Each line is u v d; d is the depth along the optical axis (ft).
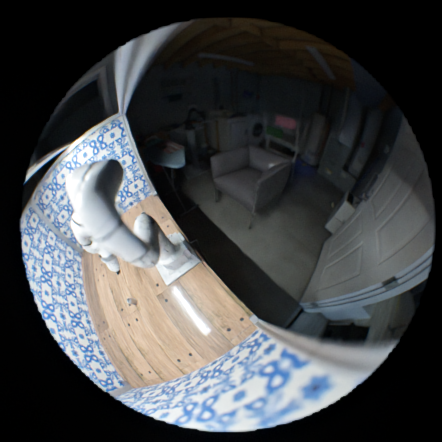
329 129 6.364
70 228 1.321
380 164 2.460
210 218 5.631
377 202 1.608
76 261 1.415
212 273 1.710
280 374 0.278
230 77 5.940
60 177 0.727
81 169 0.397
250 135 9.327
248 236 5.079
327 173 7.397
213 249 4.783
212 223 5.475
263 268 4.305
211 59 3.183
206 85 5.798
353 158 5.803
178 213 5.847
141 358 0.817
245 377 0.395
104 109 1.366
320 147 7.221
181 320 1.305
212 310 1.409
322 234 5.000
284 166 3.913
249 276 4.160
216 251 4.734
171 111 6.152
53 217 0.814
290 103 7.270
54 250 0.757
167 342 1.083
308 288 3.551
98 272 1.550
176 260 1.543
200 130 8.826
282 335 0.577
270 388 0.204
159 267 1.692
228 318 1.345
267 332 0.753
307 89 5.009
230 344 1.126
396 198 0.856
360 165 5.042
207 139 9.903
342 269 2.248
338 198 6.529
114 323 1.068
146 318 1.254
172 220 2.260
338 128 4.613
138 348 0.919
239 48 1.897
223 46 1.549
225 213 5.779
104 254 0.901
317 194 6.633
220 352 1.054
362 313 1.410
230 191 4.709
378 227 1.387
